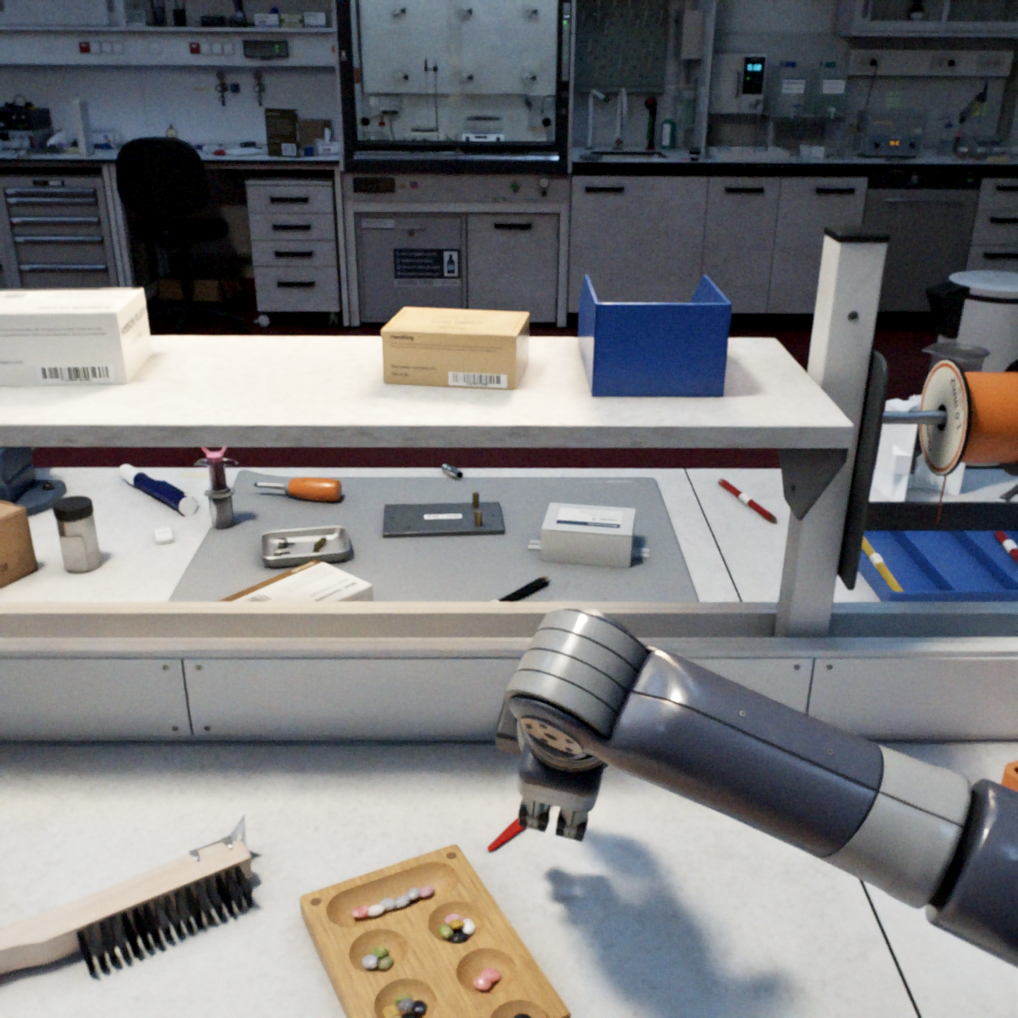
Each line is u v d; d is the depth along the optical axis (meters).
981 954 0.778
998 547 1.387
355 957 0.755
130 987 0.746
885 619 1.034
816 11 6.074
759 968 0.765
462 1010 0.708
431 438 0.794
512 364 0.855
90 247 5.751
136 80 6.073
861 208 5.684
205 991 0.743
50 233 5.717
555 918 0.806
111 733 0.994
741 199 5.657
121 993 0.741
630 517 1.358
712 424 0.793
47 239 5.699
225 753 0.988
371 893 0.813
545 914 0.810
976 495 1.553
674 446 0.799
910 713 0.996
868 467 0.893
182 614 1.022
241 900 0.808
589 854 0.869
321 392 0.856
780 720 0.556
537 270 5.867
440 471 1.624
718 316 0.823
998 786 0.537
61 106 6.126
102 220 5.669
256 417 0.800
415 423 0.790
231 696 0.979
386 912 0.803
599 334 0.828
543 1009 0.710
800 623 0.986
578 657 0.575
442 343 0.857
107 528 1.431
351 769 0.967
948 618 1.034
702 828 0.899
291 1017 0.724
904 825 0.525
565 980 0.754
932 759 0.986
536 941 0.786
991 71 6.051
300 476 1.602
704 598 1.265
